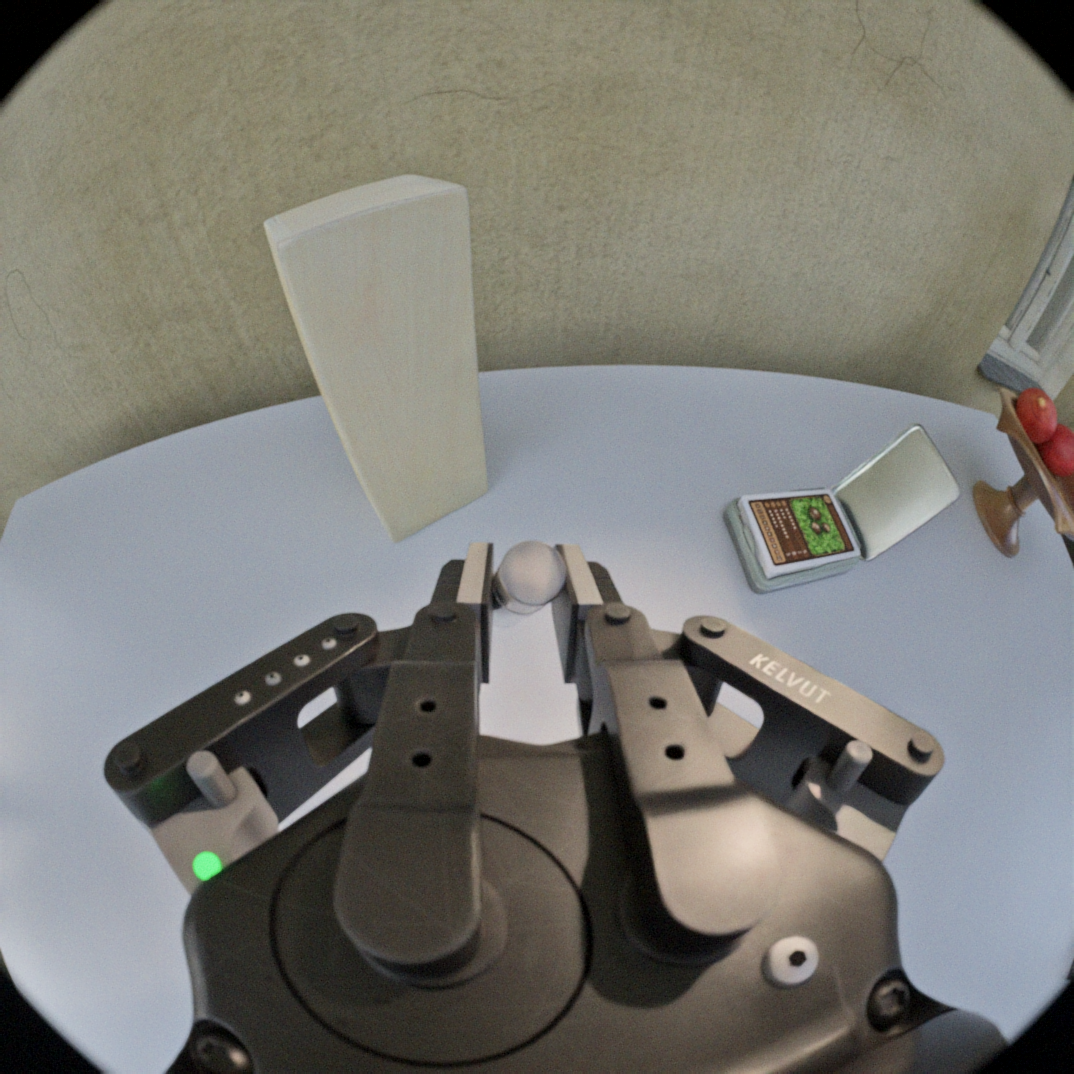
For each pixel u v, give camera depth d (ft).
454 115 0.800
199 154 0.588
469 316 0.590
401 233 0.416
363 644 0.224
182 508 0.950
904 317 1.589
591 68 0.686
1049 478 0.606
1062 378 1.952
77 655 0.672
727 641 0.241
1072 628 0.773
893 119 0.587
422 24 0.472
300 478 1.008
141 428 1.443
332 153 0.808
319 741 0.220
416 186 0.423
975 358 1.817
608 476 1.035
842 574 0.916
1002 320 1.422
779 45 0.481
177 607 0.799
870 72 0.428
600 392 1.194
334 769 0.209
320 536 0.923
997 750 0.604
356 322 0.481
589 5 0.459
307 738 0.220
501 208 1.140
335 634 0.228
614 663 0.197
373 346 0.528
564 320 1.612
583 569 0.342
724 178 1.053
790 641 0.828
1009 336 2.063
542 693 0.771
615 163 1.018
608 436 1.104
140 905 0.360
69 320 0.767
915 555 0.955
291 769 0.178
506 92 0.752
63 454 1.283
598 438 1.098
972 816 0.518
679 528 0.967
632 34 0.557
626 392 1.200
